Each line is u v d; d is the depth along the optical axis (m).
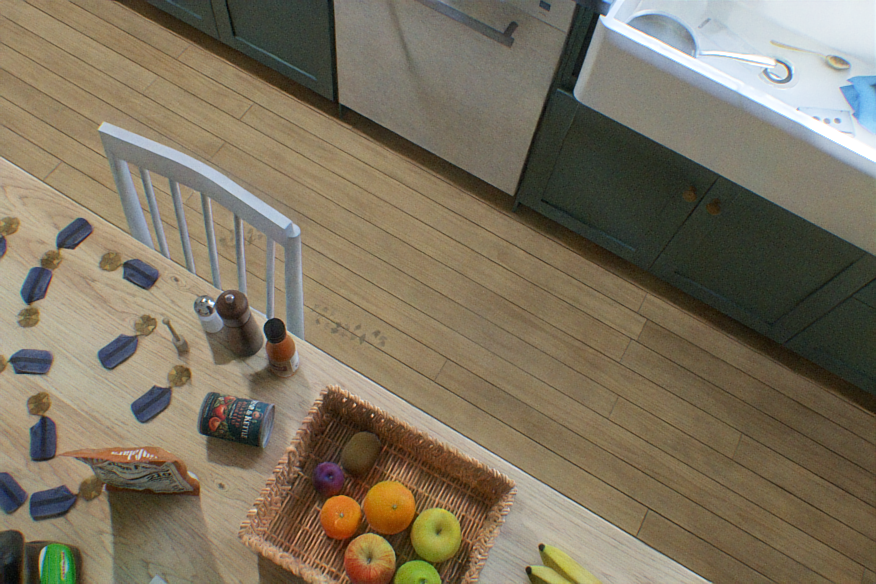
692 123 1.533
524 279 2.190
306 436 1.145
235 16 2.183
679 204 1.818
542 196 2.103
